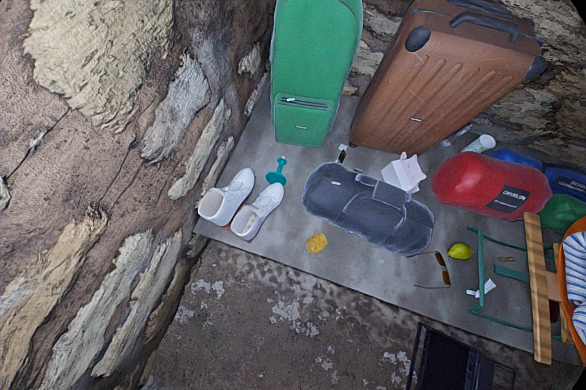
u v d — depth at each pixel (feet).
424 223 2.206
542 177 2.351
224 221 2.238
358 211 2.241
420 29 1.558
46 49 0.875
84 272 1.411
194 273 3.250
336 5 1.608
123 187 1.505
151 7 1.221
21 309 1.067
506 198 2.334
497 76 1.660
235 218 1.894
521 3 1.912
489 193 2.361
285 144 3.174
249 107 3.229
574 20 1.831
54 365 1.371
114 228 1.532
